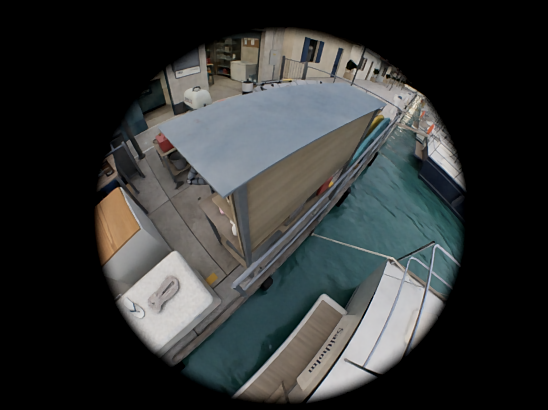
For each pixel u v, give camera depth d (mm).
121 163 1940
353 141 1426
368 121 1386
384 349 1040
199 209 2161
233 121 565
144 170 2397
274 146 503
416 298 1351
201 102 1760
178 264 1182
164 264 1155
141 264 1302
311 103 783
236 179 408
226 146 475
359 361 984
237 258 1739
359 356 1009
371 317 1211
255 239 1035
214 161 433
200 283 1156
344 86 1266
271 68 4650
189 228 1997
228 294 1658
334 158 1266
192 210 2135
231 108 631
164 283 1060
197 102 1723
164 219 1989
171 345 1109
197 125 531
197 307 1040
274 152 486
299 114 670
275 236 1900
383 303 1297
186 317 982
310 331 1632
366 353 1024
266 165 450
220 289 1671
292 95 818
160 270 1121
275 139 526
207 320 1464
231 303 1611
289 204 1118
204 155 443
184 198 2216
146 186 2224
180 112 3587
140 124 2855
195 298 1073
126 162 2014
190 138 482
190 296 1072
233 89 4898
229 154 456
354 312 1556
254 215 772
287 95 806
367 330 1141
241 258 1746
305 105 750
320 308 1792
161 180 2330
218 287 1679
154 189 2218
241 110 626
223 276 1755
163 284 1052
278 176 696
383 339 1094
